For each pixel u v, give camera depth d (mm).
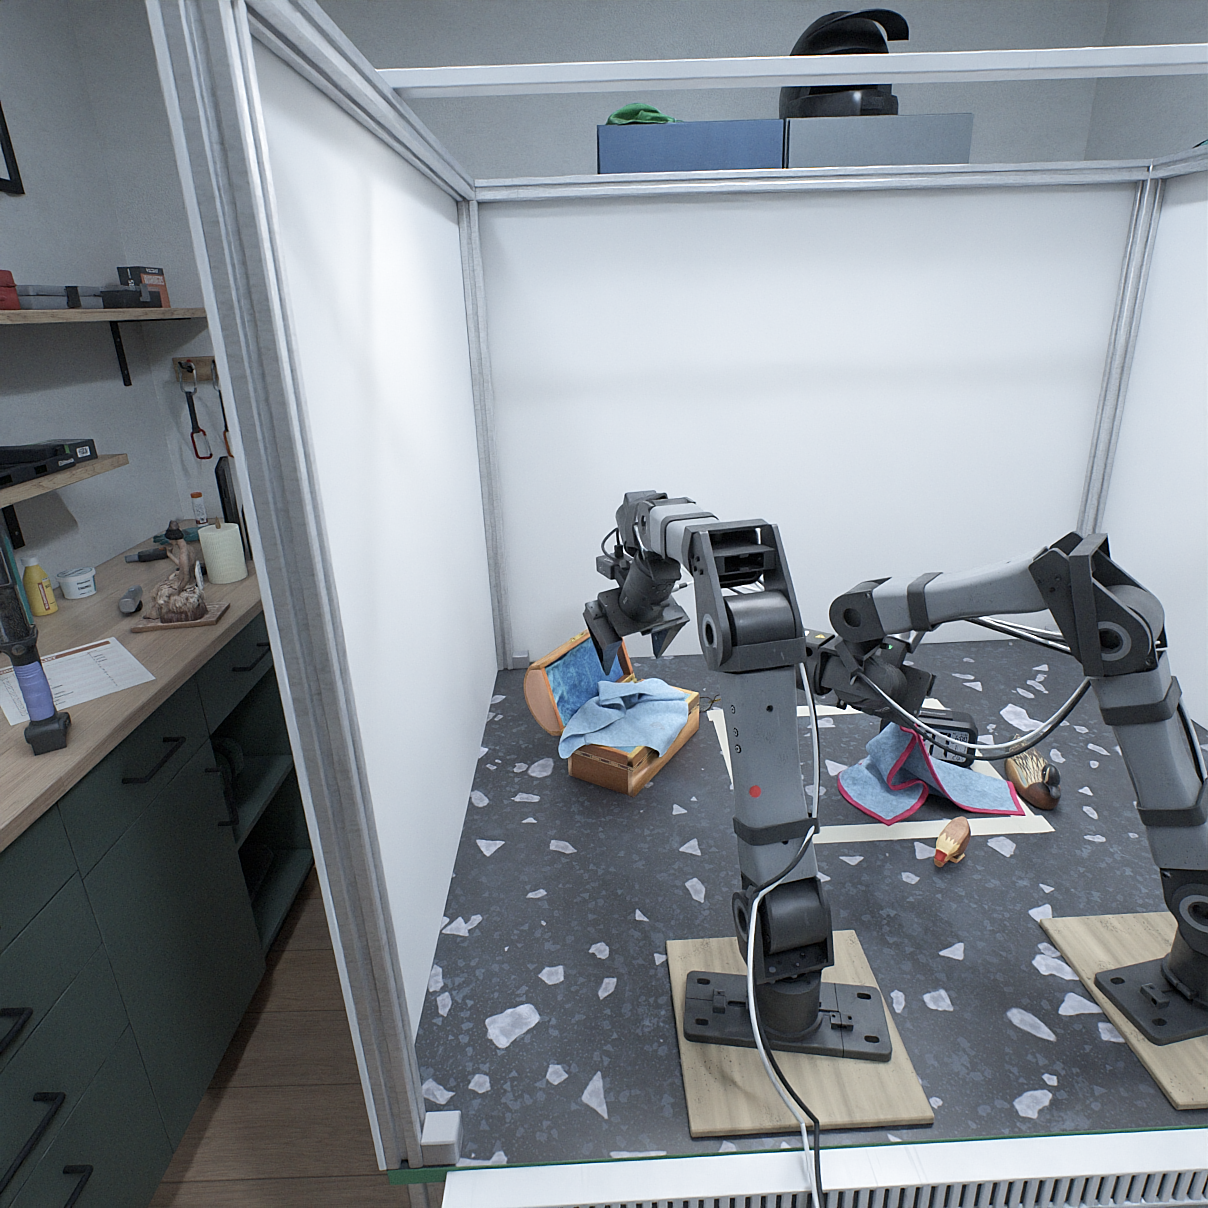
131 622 1620
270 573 448
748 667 676
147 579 1885
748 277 1286
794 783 703
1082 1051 700
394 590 739
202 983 1471
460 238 1224
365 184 690
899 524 1441
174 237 2165
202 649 1478
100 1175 1168
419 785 804
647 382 1339
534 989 786
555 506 1408
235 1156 1451
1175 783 687
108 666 1415
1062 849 953
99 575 1928
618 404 1350
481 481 1358
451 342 1115
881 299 1304
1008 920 849
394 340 777
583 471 1388
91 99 2047
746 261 1277
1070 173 1226
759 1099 660
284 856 2079
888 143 1542
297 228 519
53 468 1584
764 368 1337
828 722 1260
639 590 991
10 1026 1007
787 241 1269
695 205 1246
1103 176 1223
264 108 470
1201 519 1188
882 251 1278
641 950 830
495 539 1401
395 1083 590
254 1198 1381
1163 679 686
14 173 1743
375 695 660
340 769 494
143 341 2252
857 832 999
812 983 694
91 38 2001
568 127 2084
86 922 1157
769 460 1392
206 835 1508
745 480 1403
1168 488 1254
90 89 2040
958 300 1309
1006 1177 606
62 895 1109
